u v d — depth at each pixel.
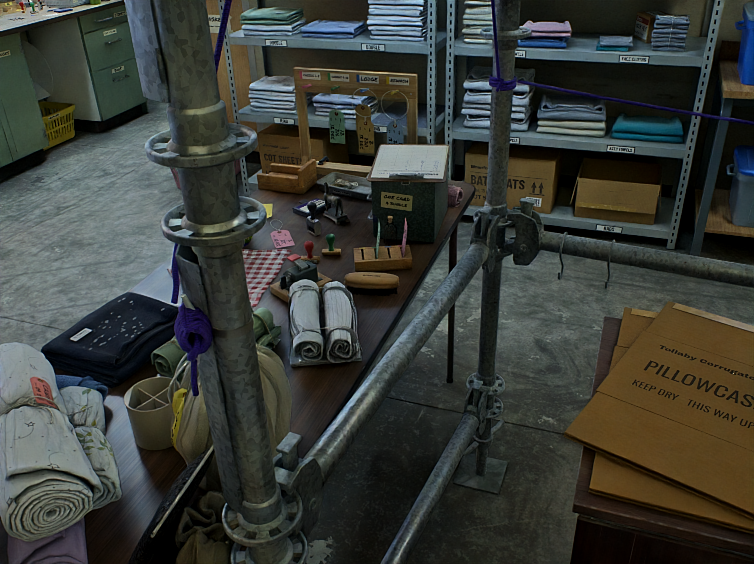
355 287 1.899
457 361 2.868
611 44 3.286
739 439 1.177
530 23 3.462
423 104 4.157
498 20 1.595
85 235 4.001
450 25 3.460
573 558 1.142
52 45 5.353
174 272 0.834
